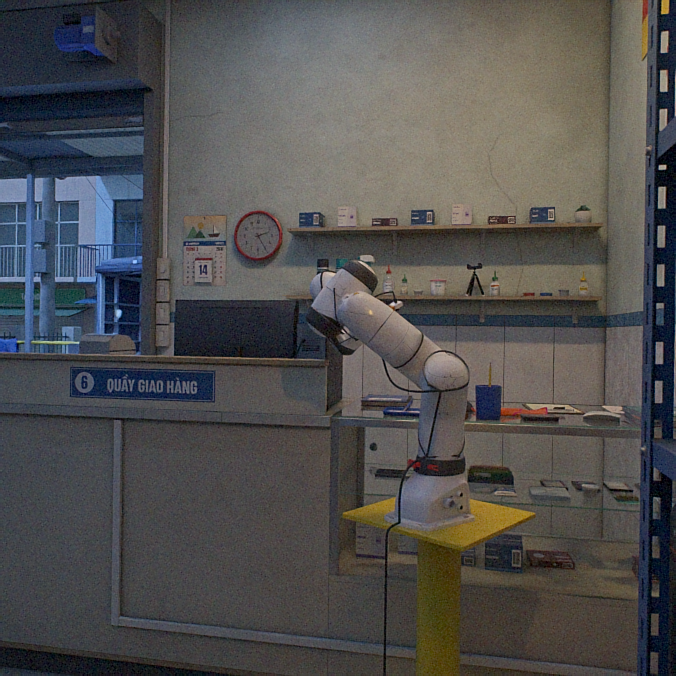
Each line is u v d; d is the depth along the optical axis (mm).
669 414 797
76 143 6192
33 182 6815
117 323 7221
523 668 1760
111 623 1997
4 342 6864
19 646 2075
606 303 3158
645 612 774
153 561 1985
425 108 3341
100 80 3409
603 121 3174
